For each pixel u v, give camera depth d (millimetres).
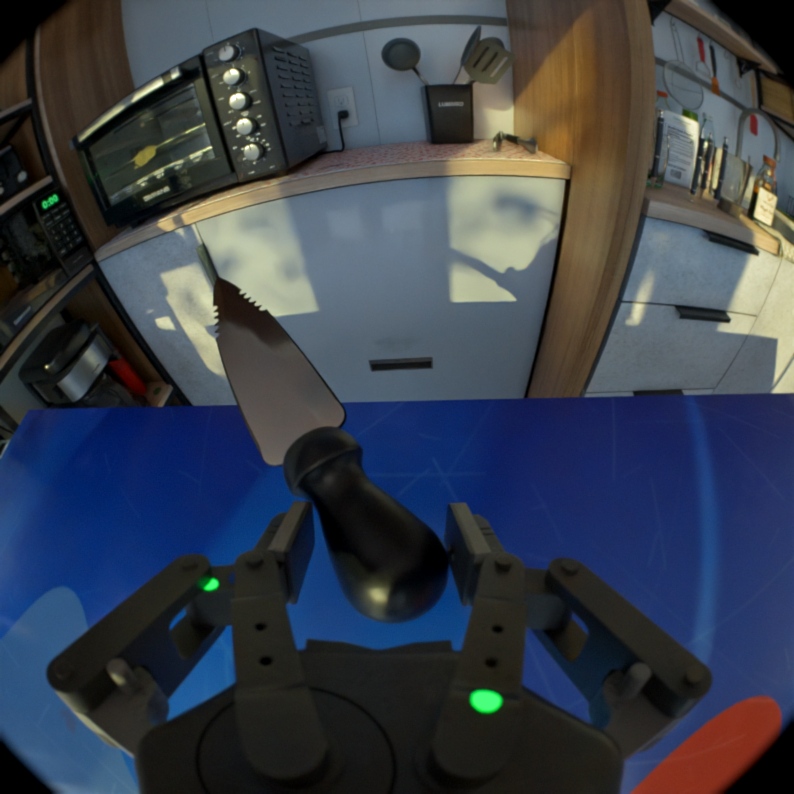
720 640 111
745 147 428
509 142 641
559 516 204
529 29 358
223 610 74
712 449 207
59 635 153
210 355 855
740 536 153
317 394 153
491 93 602
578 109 345
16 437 347
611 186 337
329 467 124
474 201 524
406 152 567
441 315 726
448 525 123
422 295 689
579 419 253
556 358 652
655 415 242
